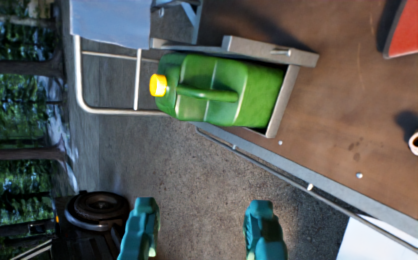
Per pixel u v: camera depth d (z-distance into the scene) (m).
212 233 2.035
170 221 2.703
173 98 0.602
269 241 0.158
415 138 0.375
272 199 1.444
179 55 0.588
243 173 1.627
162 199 2.805
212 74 0.605
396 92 0.419
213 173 1.914
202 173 2.045
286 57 0.499
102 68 4.285
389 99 0.429
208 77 0.605
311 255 1.266
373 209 0.476
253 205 0.179
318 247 1.226
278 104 0.603
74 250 3.100
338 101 0.506
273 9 0.605
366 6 0.437
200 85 0.609
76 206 3.683
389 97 0.429
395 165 0.436
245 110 0.592
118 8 0.761
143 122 2.990
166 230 2.826
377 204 0.469
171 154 2.475
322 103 0.535
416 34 0.364
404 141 0.419
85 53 0.806
